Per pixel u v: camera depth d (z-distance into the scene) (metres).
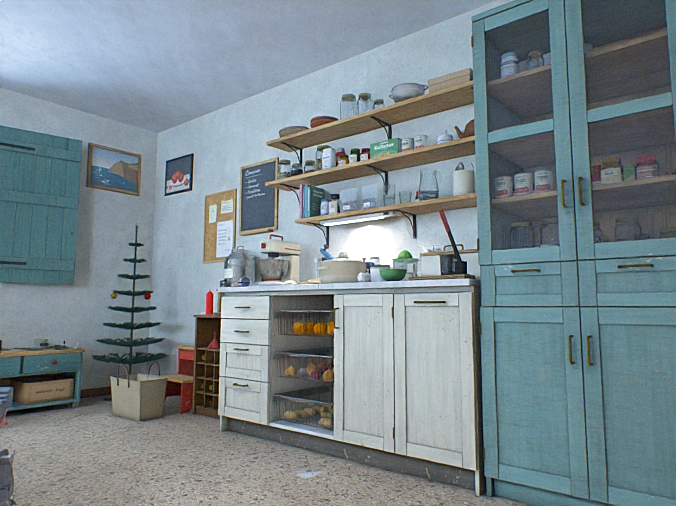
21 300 4.056
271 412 2.939
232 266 3.788
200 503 2.025
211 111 4.529
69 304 4.335
